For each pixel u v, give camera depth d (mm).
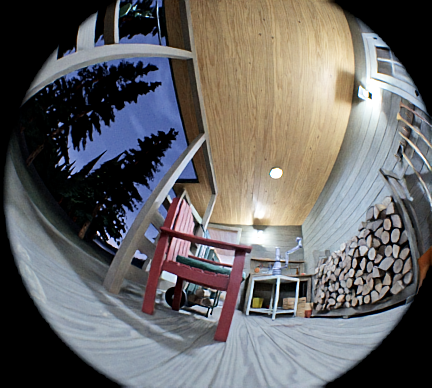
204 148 2081
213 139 2090
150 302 555
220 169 2510
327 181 2238
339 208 1727
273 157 2160
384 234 465
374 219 642
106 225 3177
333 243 1716
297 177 2361
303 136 1782
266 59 1100
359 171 1233
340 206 1703
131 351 109
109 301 368
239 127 1887
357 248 813
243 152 2188
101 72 3808
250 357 240
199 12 594
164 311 728
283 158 2137
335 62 783
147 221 935
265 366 156
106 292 455
